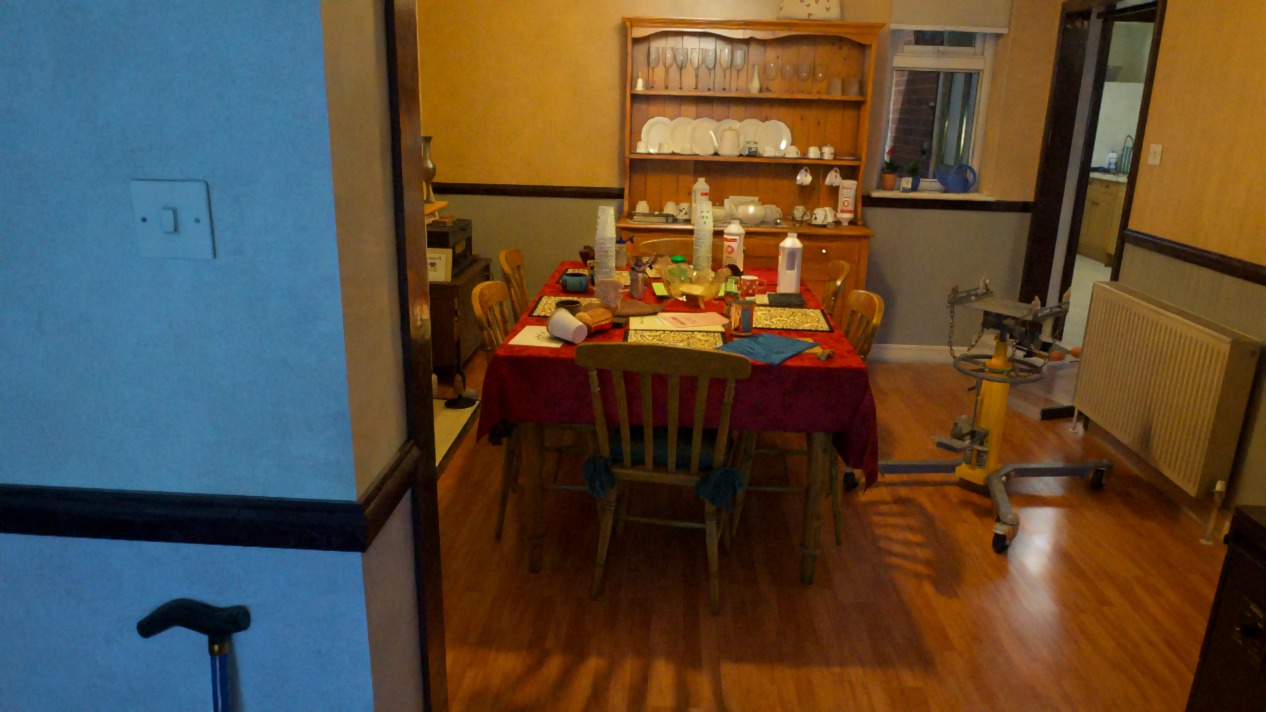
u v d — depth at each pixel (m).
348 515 0.994
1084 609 2.574
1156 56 3.548
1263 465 2.832
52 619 1.068
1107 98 8.910
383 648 1.117
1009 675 2.261
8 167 0.904
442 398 4.136
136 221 0.907
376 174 1.029
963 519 3.135
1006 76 4.612
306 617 1.051
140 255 0.918
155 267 0.930
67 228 0.921
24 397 0.981
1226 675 1.764
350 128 0.940
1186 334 3.084
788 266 3.302
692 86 4.659
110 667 1.085
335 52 0.889
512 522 3.025
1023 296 4.840
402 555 1.188
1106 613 2.555
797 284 3.314
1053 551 2.917
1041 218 4.705
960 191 4.802
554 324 2.574
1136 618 2.531
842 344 2.645
